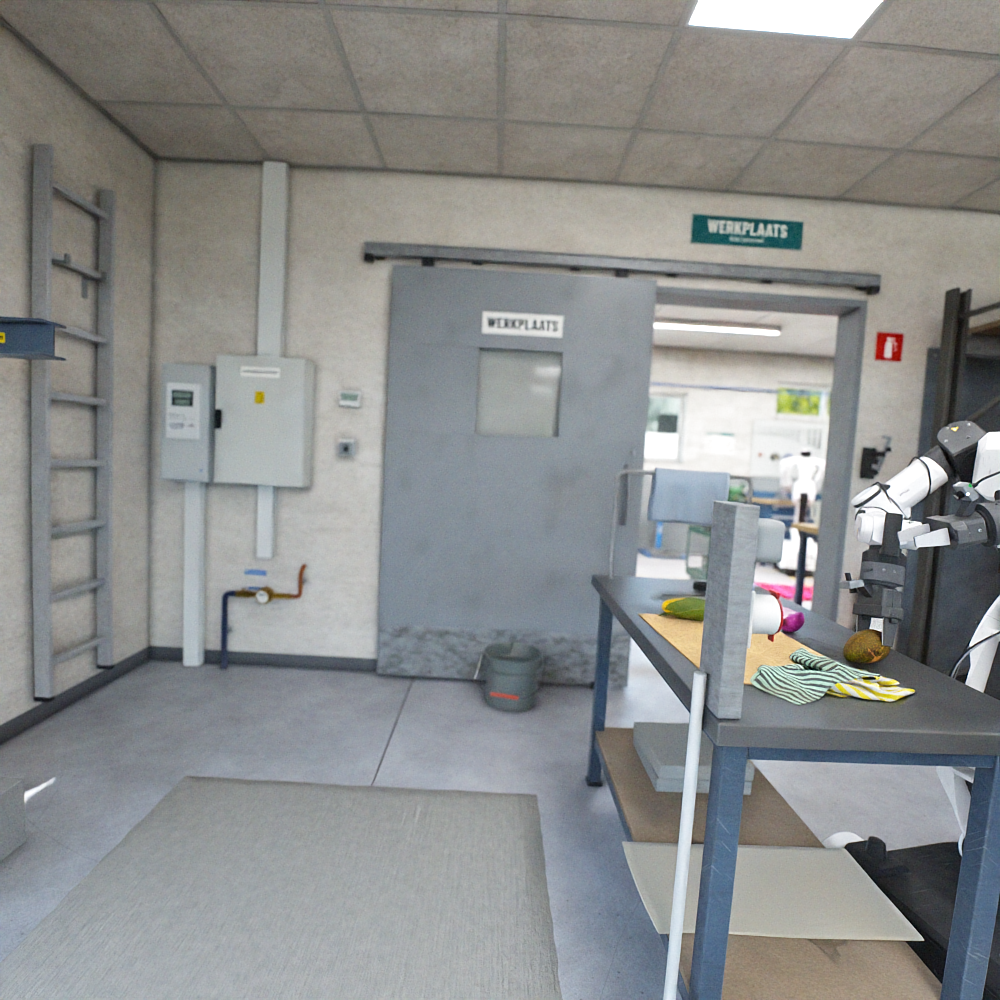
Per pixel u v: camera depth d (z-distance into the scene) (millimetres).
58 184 2235
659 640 1368
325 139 2686
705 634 1016
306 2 1853
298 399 2907
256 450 2925
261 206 2968
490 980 1291
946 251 3013
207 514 3090
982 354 2806
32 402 2228
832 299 3025
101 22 1969
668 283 3015
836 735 931
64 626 2491
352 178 2961
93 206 2438
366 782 2090
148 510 3073
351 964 1312
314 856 1665
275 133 2652
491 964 1335
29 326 1688
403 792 2021
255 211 2970
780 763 2387
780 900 1300
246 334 3018
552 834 1851
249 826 1781
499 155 2748
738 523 918
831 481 3221
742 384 8208
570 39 1961
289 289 3002
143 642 3086
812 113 2279
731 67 2047
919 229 3003
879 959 1154
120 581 2865
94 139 2492
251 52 2100
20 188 2124
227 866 1601
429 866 1654
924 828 1969
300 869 1609
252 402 2907
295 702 2725
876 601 1260
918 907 1338
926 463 1500
